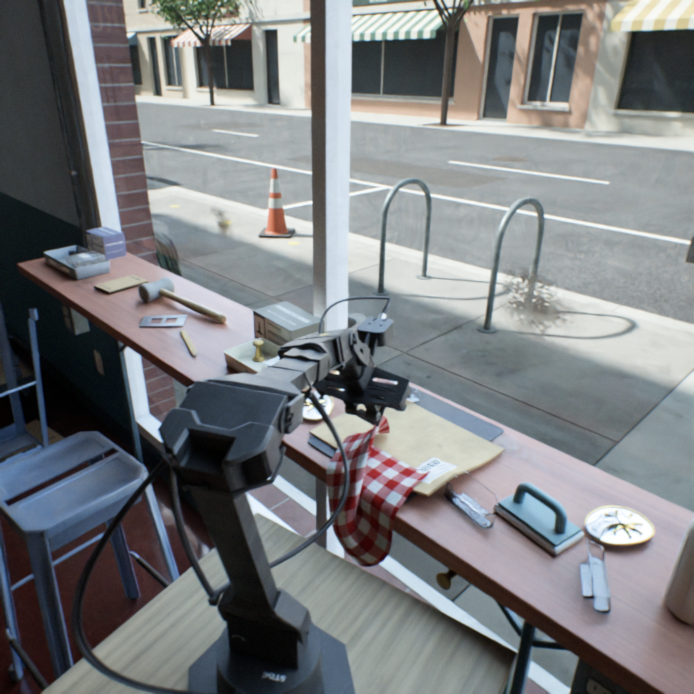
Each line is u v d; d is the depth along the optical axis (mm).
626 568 802
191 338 1473
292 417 508
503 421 3056
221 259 5581
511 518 876
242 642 684
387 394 848
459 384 3408
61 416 3102
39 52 2237
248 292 4778
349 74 1268
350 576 896
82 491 1418
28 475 1473
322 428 1096
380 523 921
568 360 3682
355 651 781
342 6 1199
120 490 1423
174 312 1627
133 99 2300
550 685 1611
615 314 4355
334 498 967
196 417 494
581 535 844
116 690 733
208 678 738
